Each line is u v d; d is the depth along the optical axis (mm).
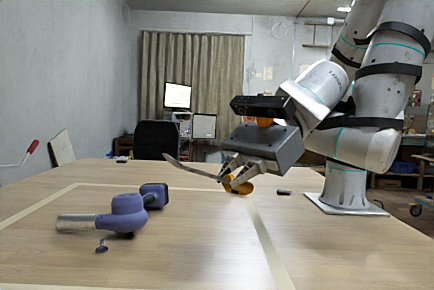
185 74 4520
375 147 526
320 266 558
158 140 2482
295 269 543
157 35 4520
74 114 2903
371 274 538
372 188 4197
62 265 519
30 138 2232
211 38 4452
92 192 967
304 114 495
